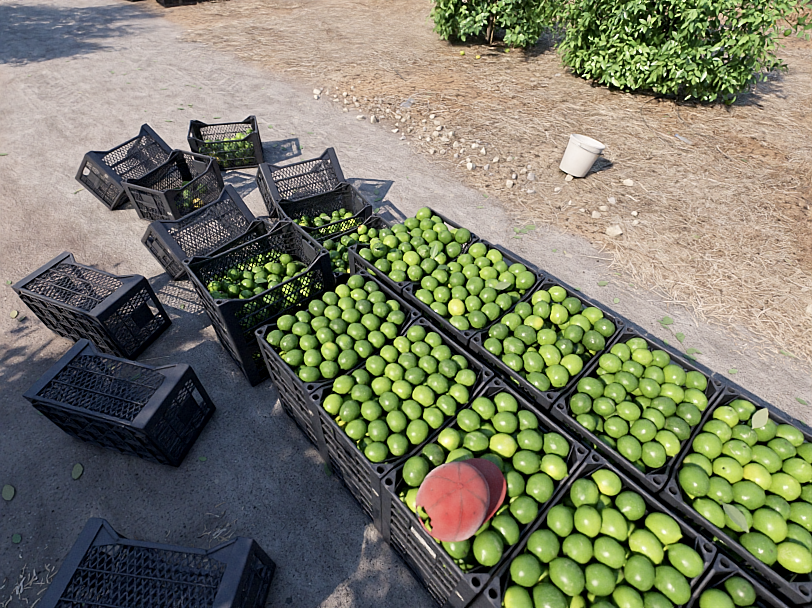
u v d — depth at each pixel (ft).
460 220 10.083
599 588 3.273
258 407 6.409
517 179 11.572
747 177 12.040
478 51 20.032
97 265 8.528
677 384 4.671
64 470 5.648
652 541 3.498
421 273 5.837
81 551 3.988
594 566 3.379
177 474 5.659
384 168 11.740
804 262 9.406
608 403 4.406
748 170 12.382
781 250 9.655
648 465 4.114
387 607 4.715
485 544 3.362
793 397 6.868
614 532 3.559
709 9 13.126
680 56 14.252
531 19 18.752
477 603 3.506
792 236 10.085
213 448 5.931
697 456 4.082
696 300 8.400
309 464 5.819
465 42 20.858
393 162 12.009
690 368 4.878
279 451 5.934
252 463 5.801
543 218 10.245
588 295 8.408
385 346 4.885
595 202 10.870
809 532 3.995
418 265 6.074
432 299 5.521
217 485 5.577
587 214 10.463
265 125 13.446
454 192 10.979
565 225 10.096
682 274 8.960
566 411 4.374
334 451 4.917
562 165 11.636
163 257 7.840
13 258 8.590
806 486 3.918
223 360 6.996
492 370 4.988
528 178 11.578
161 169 9.851
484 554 3.330
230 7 24.110
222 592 3.801
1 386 6.508
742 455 4.071
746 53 14.259
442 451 4.017
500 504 3.626
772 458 4.041
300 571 4.924
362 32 21.473
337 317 5.205
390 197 10.699
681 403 4.524
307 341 4.849
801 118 15.460
